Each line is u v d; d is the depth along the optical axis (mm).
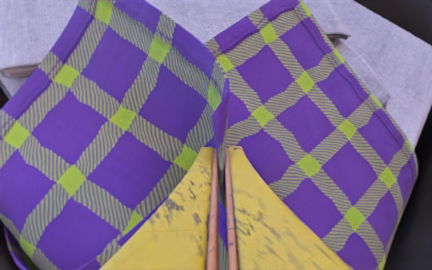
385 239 138
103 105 114
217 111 84
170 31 100
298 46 149
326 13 162
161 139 110
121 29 111
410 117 163
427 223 201
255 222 59
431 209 205
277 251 51
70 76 118
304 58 148
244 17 145
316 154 135
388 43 185
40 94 118
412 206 227
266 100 139
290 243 53
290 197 125
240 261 51
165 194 108
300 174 130
